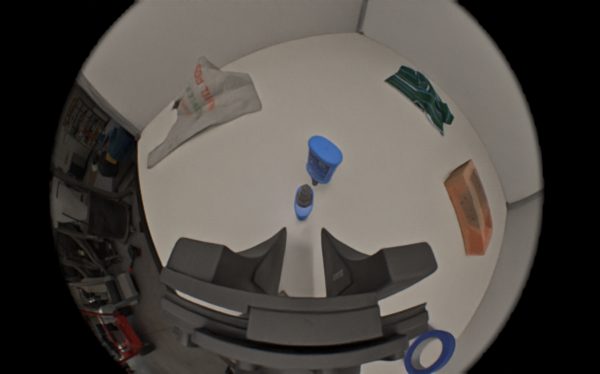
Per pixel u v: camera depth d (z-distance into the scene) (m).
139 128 0.297
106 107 0.127
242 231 0.230
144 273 0.816
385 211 0.233
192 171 0.260
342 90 0.309
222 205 0.241
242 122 0.286
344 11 0.322
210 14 0.166
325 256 0.117
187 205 0.242
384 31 0.360
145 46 0.114
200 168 0.261
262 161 0.260
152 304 0.729
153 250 0.219
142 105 0.252
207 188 0.250
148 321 0.647
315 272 0.211
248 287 0.052
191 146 0.277
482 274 0.160
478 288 0.149
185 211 0.239
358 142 0.268
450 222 0.219
